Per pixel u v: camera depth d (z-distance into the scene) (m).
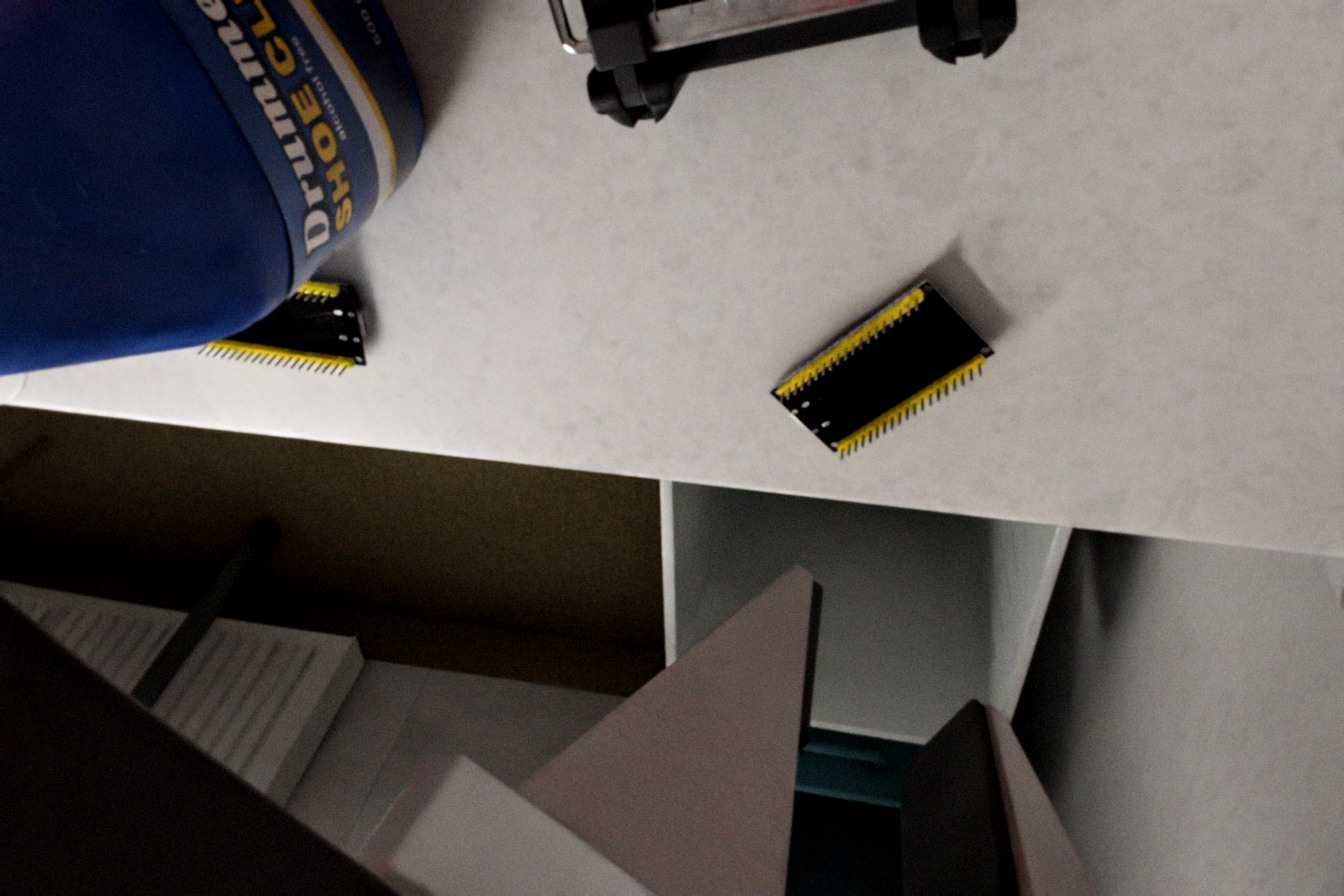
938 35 0.189
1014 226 0.241
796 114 0.235
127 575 1.869
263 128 0.188
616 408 0.300
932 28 0.188
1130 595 0.852
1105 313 0.250
